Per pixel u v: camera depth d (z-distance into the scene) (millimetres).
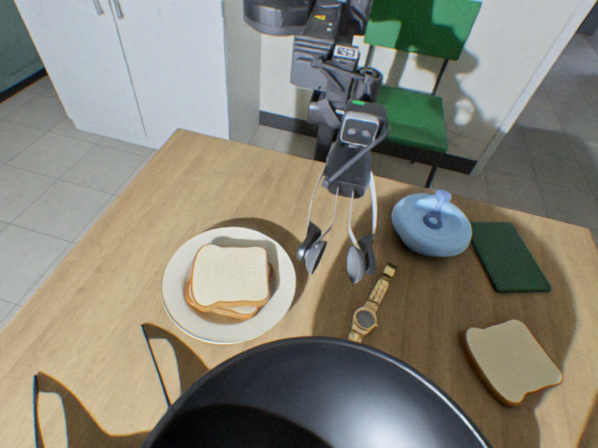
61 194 1612
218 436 294
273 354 295
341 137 443
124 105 1689
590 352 509
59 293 499
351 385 317
